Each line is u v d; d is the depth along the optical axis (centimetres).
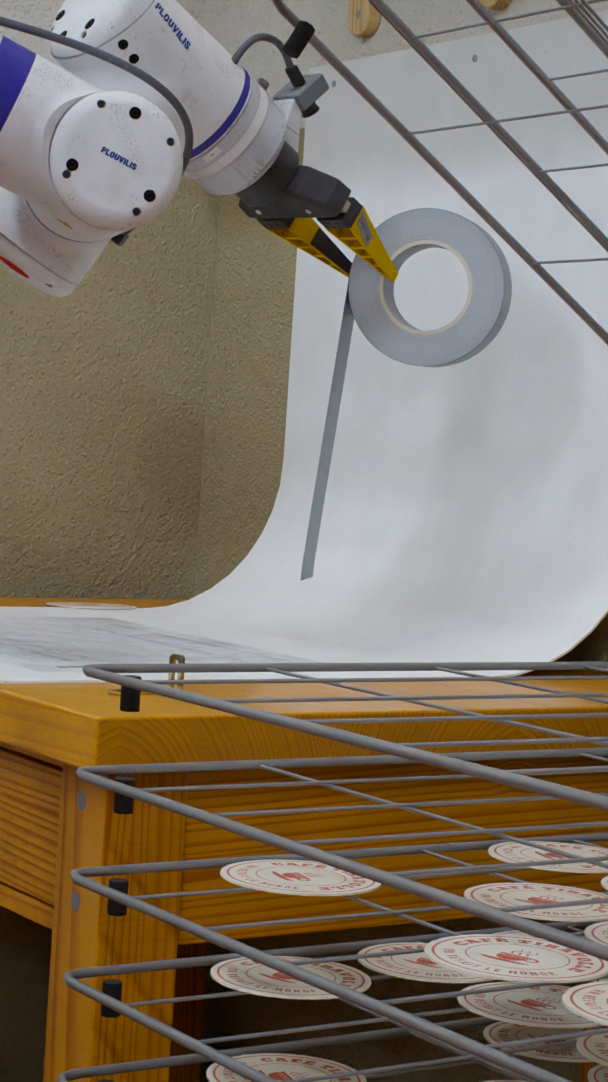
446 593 202.3
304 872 125.8
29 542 239.7
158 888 145.4
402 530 214.1
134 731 139.3
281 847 104.5
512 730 157.8
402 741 152.0
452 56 211.8
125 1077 145.0
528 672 185.6
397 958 131.1
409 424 215.7
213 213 250.3
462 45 210.5
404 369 216.7
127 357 245.1
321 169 230.0
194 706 146.4
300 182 178.5
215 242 250.8
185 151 161.5
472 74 209.1
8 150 151.8
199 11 247.3
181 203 247.7
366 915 116.4
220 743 143.2
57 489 241.2
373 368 221.1
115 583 246.4
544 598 191.9
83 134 151.3
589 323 142.8
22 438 238.2
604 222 192.7
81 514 243.2
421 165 215.4
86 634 191.4
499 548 201.0
